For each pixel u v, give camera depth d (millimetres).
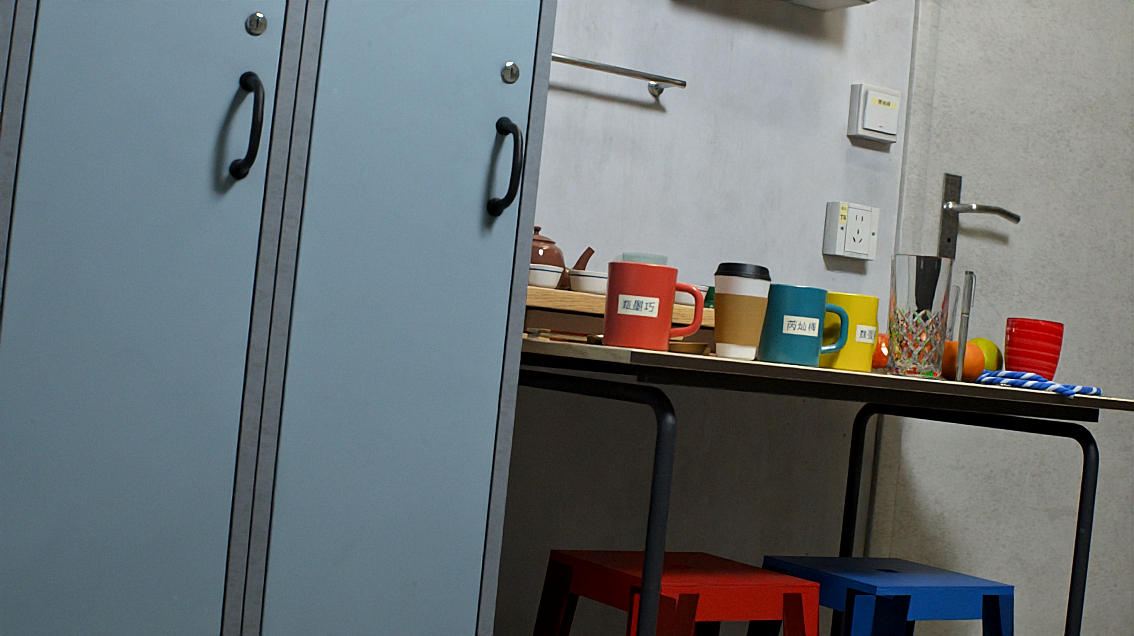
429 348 1692
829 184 2548
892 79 2613
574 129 2299
